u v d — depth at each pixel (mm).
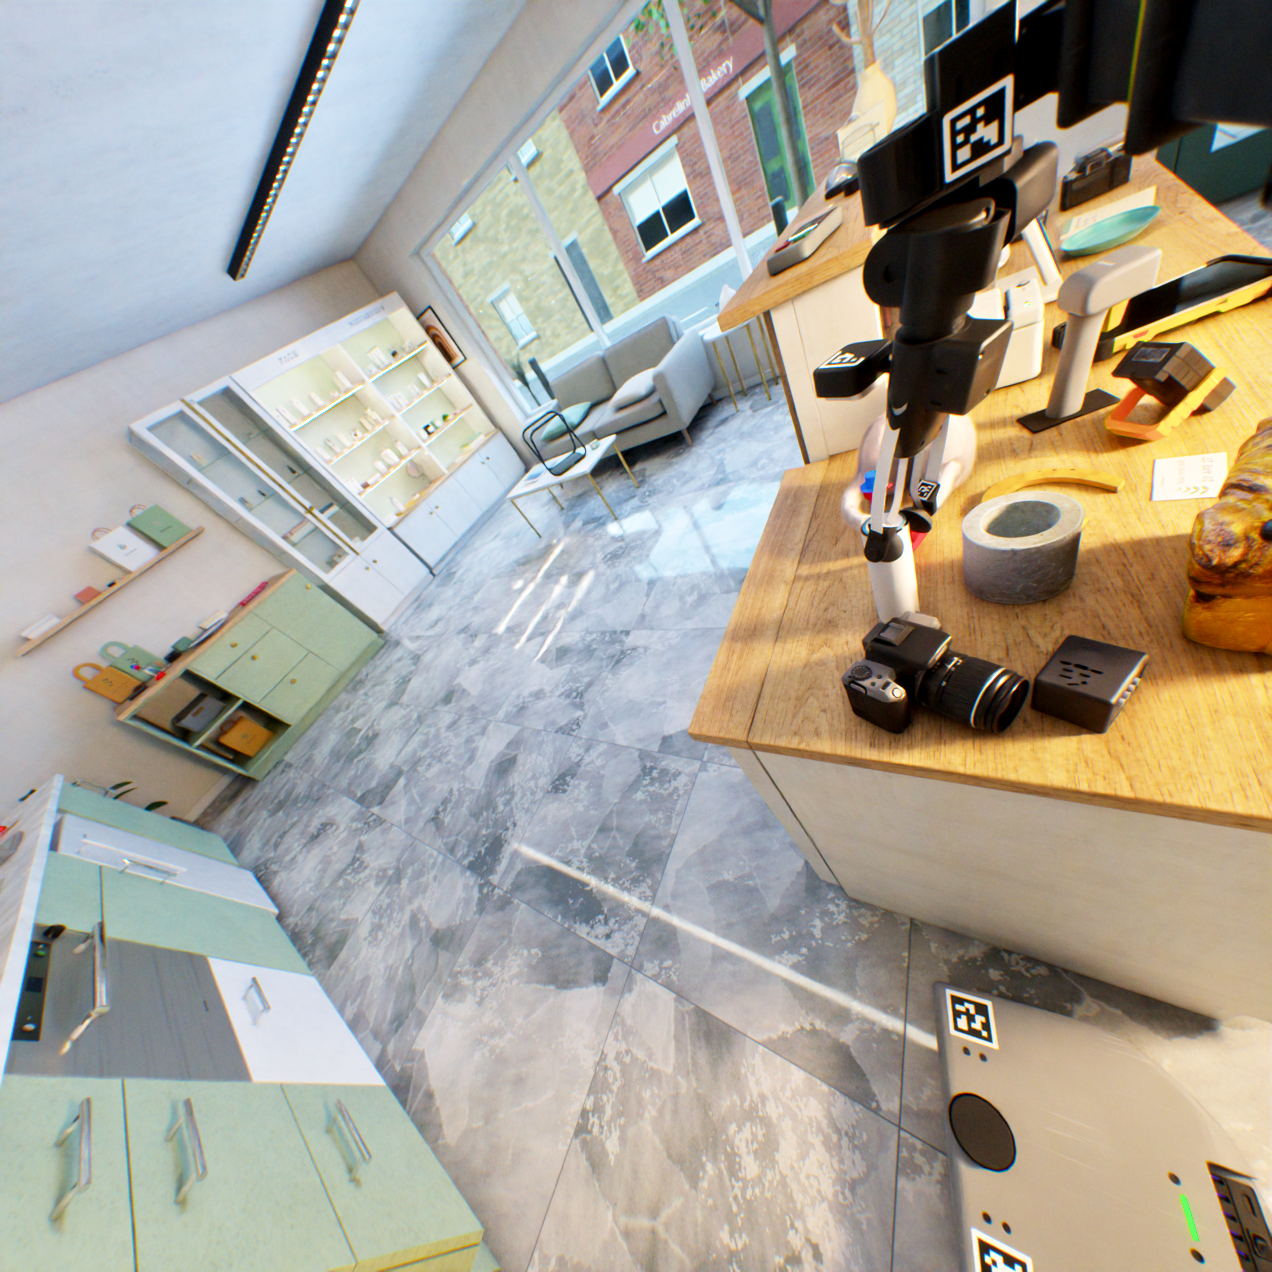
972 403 326
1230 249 743
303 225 3024
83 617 2827
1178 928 501
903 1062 801
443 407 4755
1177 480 517
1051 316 870
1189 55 128
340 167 2705
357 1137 852
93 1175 617
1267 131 1907
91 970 1004
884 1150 747
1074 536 451
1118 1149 562
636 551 2636
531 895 1414
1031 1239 551
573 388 3941
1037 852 494
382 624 3955
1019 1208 569
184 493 3198
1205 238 796
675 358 3067
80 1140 608
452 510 4430
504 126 2918
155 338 3074
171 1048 902
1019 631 491
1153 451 560
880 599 552
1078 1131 584
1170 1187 530
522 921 1368
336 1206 750
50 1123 654
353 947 1638
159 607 3092
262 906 1890
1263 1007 575
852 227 742
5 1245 507
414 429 4504
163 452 2862
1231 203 2046
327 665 3384
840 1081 824
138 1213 600
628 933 1189
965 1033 687
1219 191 2063
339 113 2279
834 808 632
